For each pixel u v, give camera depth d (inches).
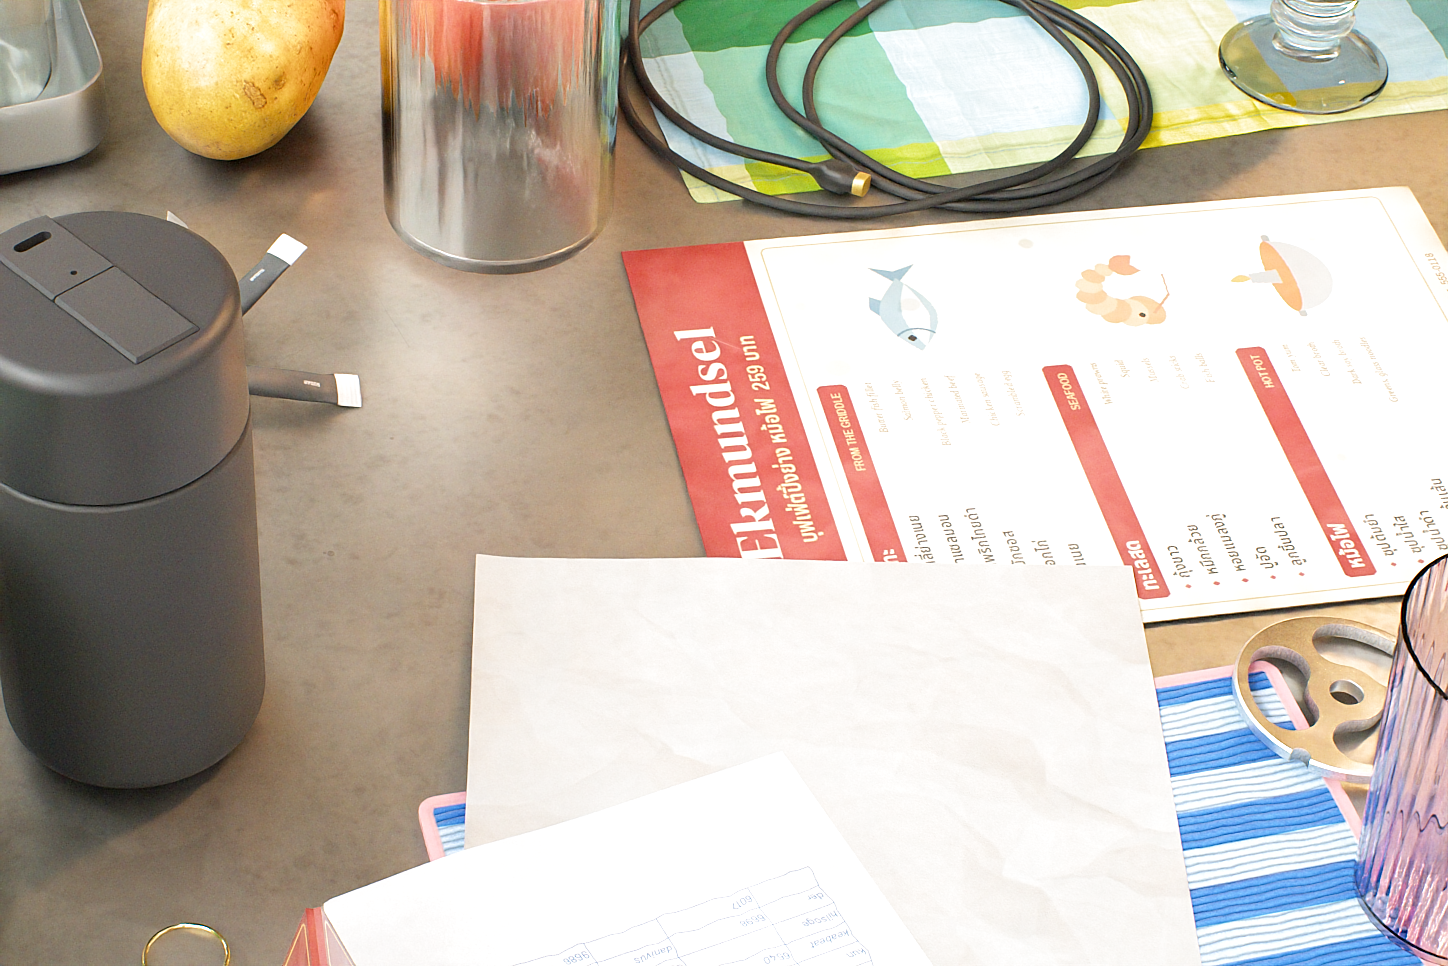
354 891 36.14
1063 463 42.39
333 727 38.35
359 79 48.23
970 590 40.46
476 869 36.42
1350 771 38.02
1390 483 42.35
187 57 44.83
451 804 37.33
